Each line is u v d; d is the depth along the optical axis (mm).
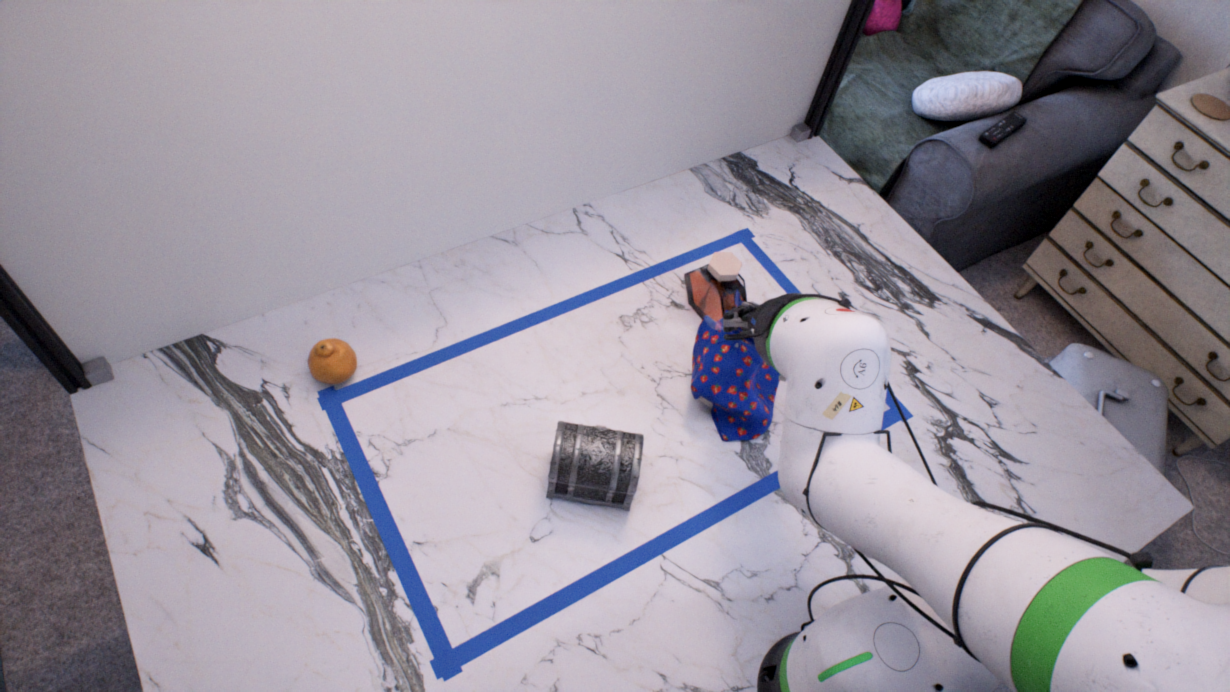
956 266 2571
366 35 968
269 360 1191
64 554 1786
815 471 798
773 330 898
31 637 1680
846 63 1503
